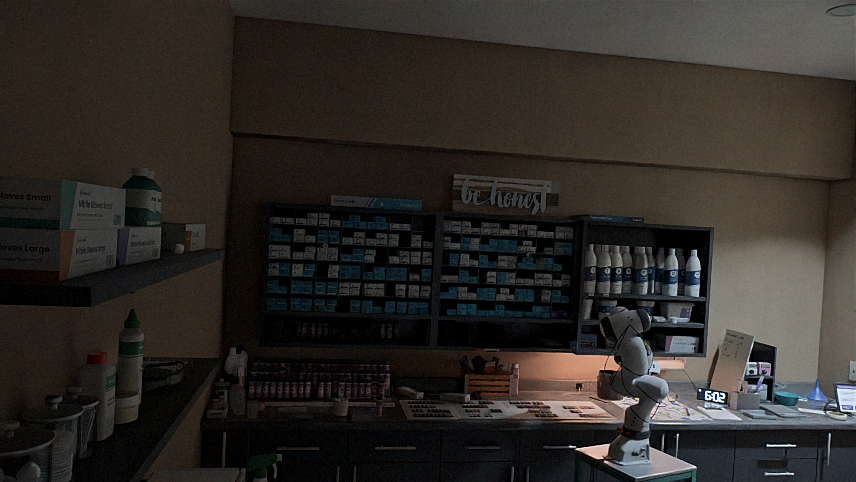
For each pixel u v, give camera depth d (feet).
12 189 2.653
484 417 10.459
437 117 11.463
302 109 11.065
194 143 8.058
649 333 12.843
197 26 7.889
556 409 11.180
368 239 11.153
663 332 12.424
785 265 13.347
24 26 3.457
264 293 10.793
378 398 10.257
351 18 10.677
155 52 6.061
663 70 12.163
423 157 12.005
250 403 10.295
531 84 11.737
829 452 11.284
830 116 12.792
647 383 9.411
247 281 11.536
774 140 12.599
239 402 10.508
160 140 6.403
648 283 12.317
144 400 4.600
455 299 12.155
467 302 11.709
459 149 11.577
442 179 12.078
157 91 6.200
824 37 10.364
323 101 11.120
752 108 12.499
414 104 11.387
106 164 4.859
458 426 10.151
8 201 2.653
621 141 12.064
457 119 11.526
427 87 11.417
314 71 11.080
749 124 12.498
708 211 13.017
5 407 3.456
